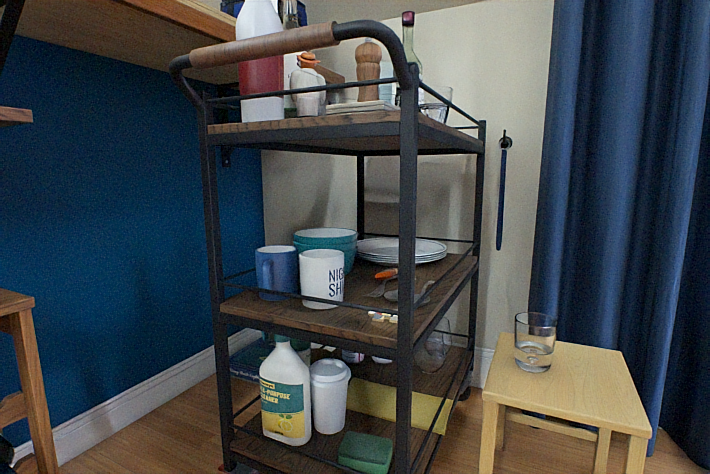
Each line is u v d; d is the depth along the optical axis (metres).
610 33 0.873
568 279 1.091
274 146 0.854
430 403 0.905
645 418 0.618
